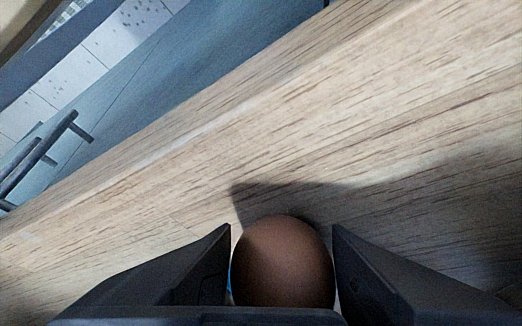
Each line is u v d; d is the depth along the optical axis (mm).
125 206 174
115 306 75
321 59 108
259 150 136
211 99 148
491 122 113
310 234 142
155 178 156
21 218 224
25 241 212
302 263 129
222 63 331
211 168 147
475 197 136
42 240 209
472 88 106
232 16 439
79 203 178
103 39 1154
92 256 215
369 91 111
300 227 142
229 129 130
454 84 106
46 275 241
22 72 413
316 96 115
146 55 729
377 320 93
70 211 184
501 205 137
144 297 79
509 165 124
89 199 174
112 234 194
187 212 171
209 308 73
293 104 119
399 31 98
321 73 109
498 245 153
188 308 73
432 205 143
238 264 137
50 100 1369
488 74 103
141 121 383
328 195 148
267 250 132
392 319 82
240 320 71
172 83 410
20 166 398
